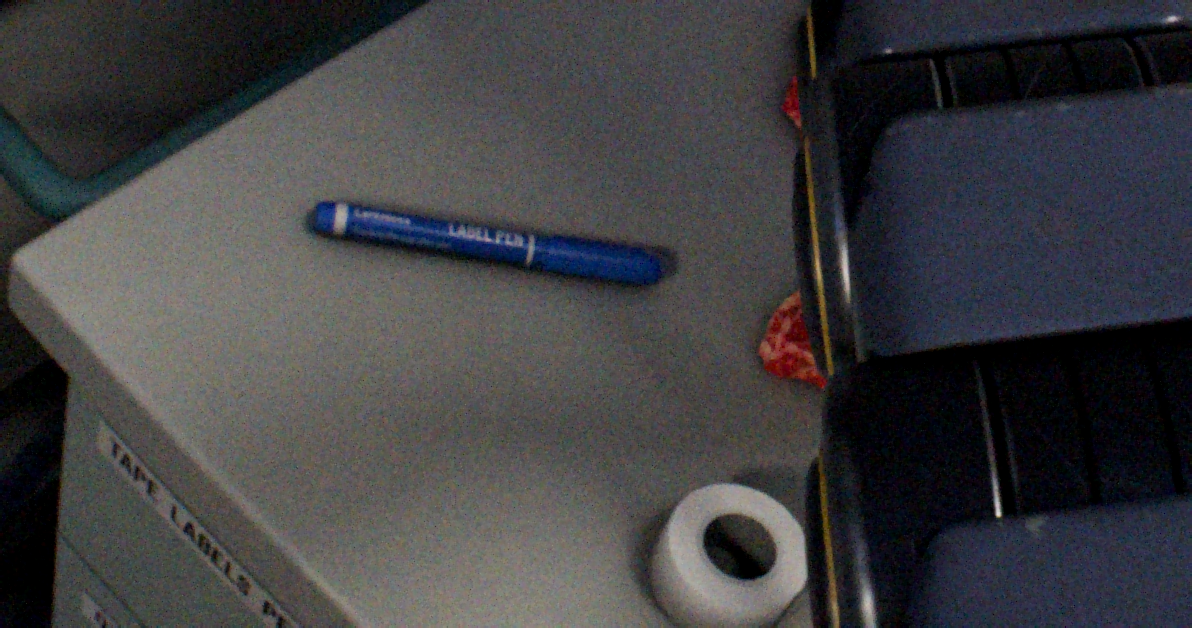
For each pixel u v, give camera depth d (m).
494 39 0.837
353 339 0.708
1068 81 0.253
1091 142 0.240
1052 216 0.230
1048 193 0.233
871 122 0.249
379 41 0.810
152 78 0.888
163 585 0.743
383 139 0.777
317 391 0.686
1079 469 0.201
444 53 0.820
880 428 0.206
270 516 0.644
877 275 0.227
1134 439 0.203
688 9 0.894
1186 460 0.201
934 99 0.252
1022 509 0.199
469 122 0.800
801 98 0.308
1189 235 0.226
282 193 0.739
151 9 0.849
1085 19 0.271
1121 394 0.208
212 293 0.695
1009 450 0.203
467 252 0.746
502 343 0.733
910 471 0.202
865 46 0.272
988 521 0.196
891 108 0.251
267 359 0.686
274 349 0.691
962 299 0.220
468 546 0.668
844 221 0.242
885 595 0.195
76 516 0.767
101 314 0.669
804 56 0.308
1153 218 0.229
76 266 0.678
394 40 0.814
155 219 0.706
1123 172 0.236
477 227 0.750
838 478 0.203
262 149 0.749
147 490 0.709
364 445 0.679
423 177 0.772
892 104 0.251
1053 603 0.190
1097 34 0.272
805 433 0.759
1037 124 0.244
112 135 0.889
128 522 0.736
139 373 0.660
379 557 0.651
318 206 0.728
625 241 0.790
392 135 0.780
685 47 0.877
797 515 0.731
